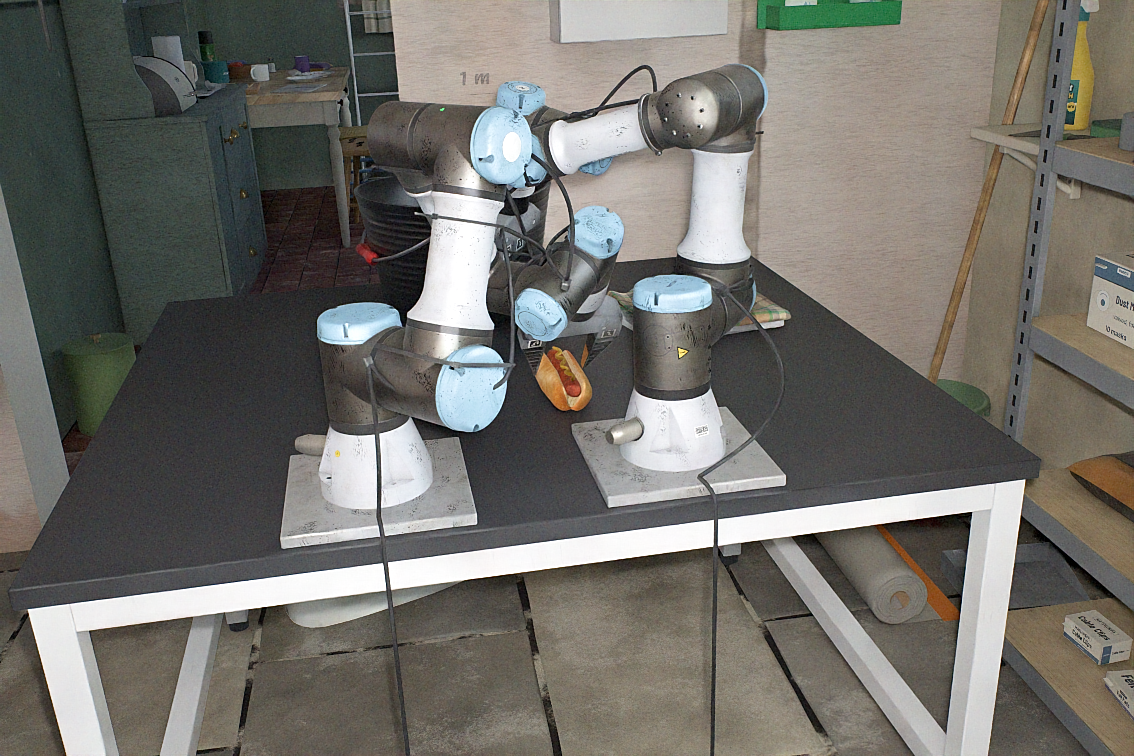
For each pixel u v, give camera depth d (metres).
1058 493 1.811
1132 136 1.552
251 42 6.438
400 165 1.096
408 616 2.237
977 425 1.333
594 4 2.164
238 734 1.917
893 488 1.215
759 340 1.659
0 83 2.949
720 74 1.156
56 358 3.192
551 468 1.267
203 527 1.164
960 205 2.611
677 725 1.885
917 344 2.733
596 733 1.874
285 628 2.214
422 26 2.270
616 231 1.202
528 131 1.052
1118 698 1.743
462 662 2.081
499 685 2.010
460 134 1.026
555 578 2.353
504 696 1.979
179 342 1.763
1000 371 2.595
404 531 1.131
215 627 1.857
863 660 1.684
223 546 1.123
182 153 3.755
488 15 2.283
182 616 1.116
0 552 2.553
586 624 2.185
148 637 2.202
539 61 2.334
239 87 4.592
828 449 1.285
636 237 2.513
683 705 1.935
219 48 6.422
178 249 3.873
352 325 1.106
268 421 1.435
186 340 1.771
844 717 1.888
